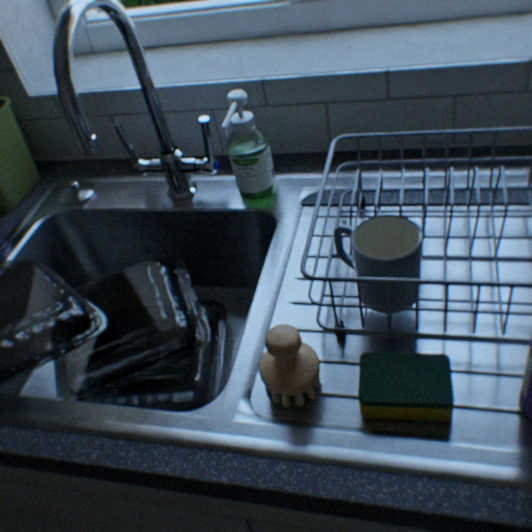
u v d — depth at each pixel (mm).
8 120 1010
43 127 1111
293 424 615
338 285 761
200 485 597
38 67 1087
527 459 541
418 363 608
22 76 1047
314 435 600
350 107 934
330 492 555
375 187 893
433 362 606
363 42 965
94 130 1087
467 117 901
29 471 797
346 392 637
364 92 911
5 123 1004
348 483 558
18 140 1038
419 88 886
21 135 1049
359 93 914
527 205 808
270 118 982
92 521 885
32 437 667
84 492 805
